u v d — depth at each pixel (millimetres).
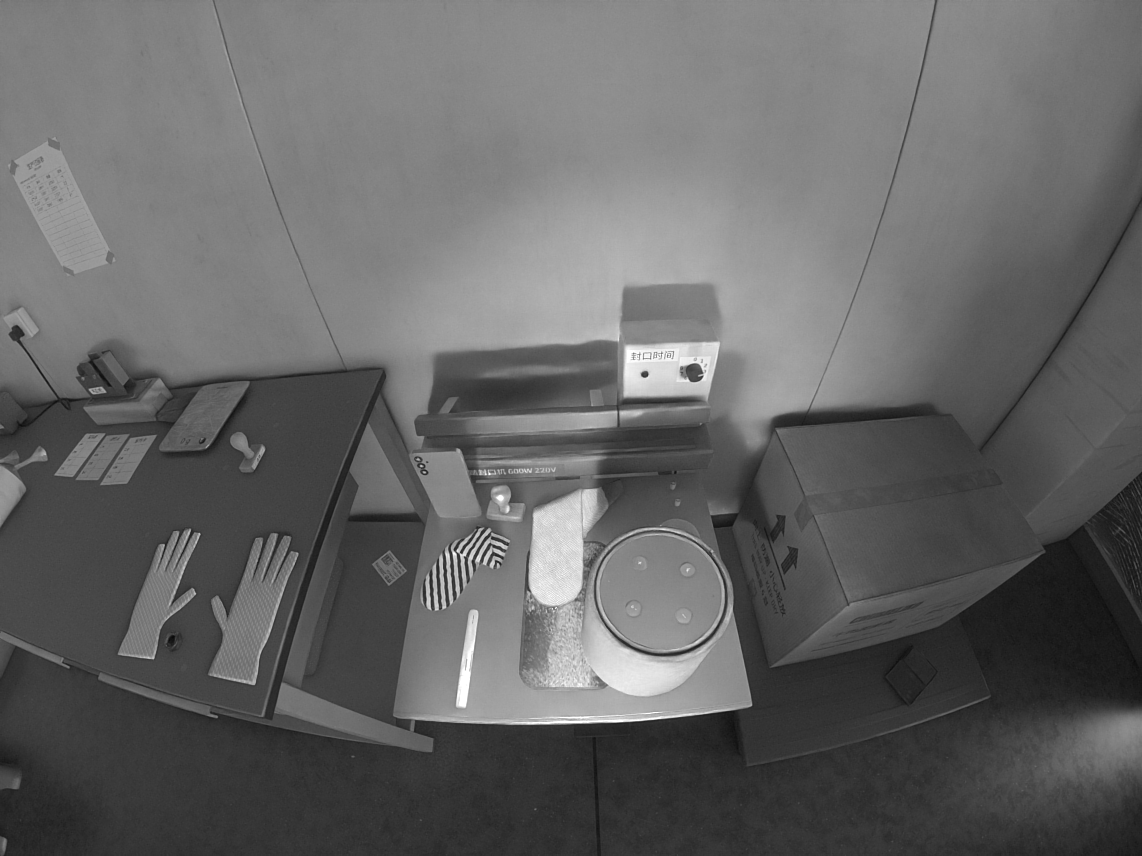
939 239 720
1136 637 863
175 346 855
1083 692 846
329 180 641
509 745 1026
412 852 811
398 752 1001
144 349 851
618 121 605
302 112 554
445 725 1062
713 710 486
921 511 802
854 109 566
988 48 448
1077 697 843
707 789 915
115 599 516
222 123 540
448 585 627
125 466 732
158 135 526
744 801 881
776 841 796
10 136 430
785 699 952
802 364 964
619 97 578
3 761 694
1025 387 1027
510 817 889
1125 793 576
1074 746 744
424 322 862
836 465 908
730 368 970
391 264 766
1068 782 679
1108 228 635
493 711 499
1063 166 562
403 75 536
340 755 980
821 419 1101
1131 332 656
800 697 950
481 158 640
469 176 660
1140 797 544
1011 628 1071
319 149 601
